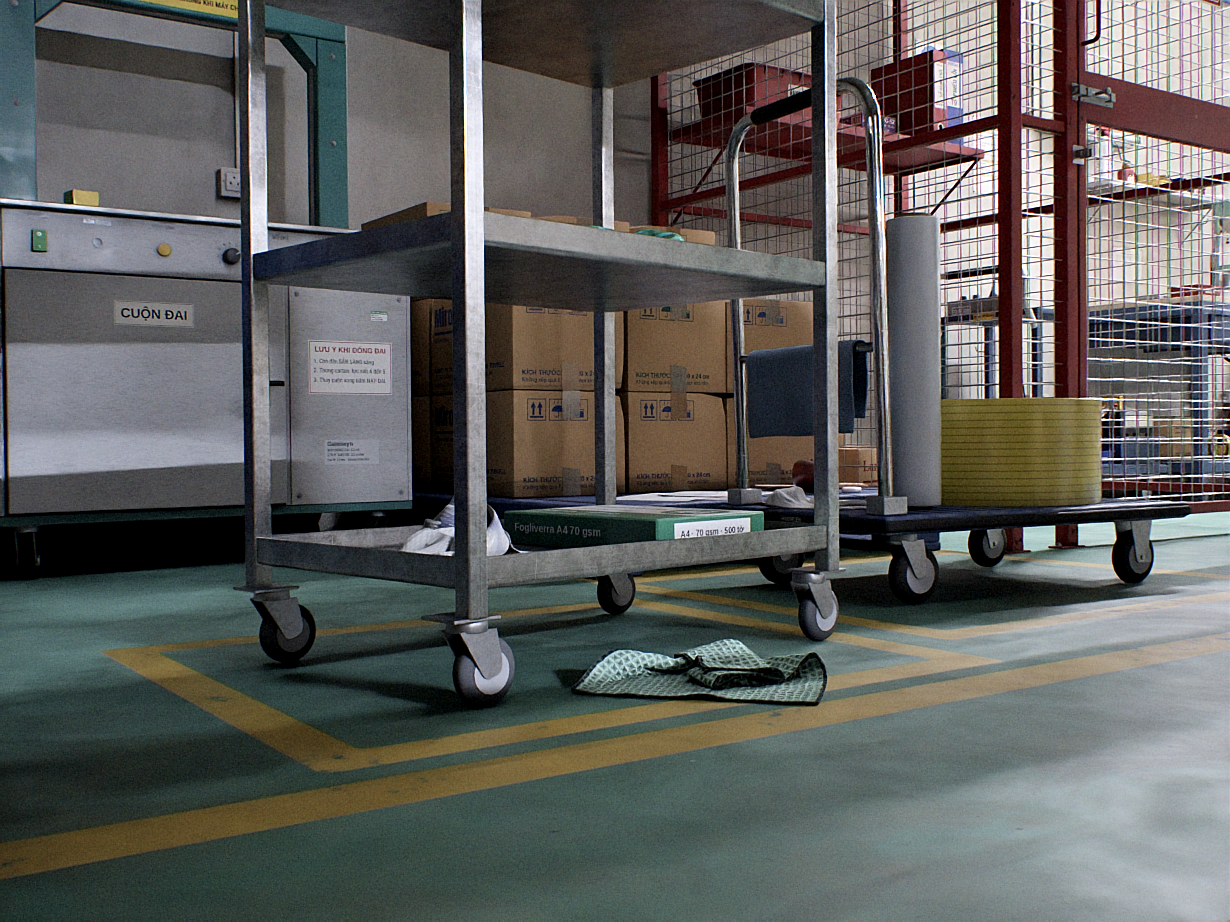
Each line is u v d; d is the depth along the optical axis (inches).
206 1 116.15
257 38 62.28
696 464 123.23
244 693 55.66
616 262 56.65
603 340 78.97
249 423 62.41
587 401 115.84
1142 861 32.83
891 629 72.21
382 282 63.12
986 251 200.79
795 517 86.32
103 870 32.86
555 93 155.28
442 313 122.16
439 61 146.36
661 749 45.03
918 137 125.85
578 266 57.86
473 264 50.51
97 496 101.46
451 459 121.12
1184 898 30.20
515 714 50.94
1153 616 76.36
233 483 107.65
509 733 47.67
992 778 40.85
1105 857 33.16
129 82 126.95
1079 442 89.38
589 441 116.02
